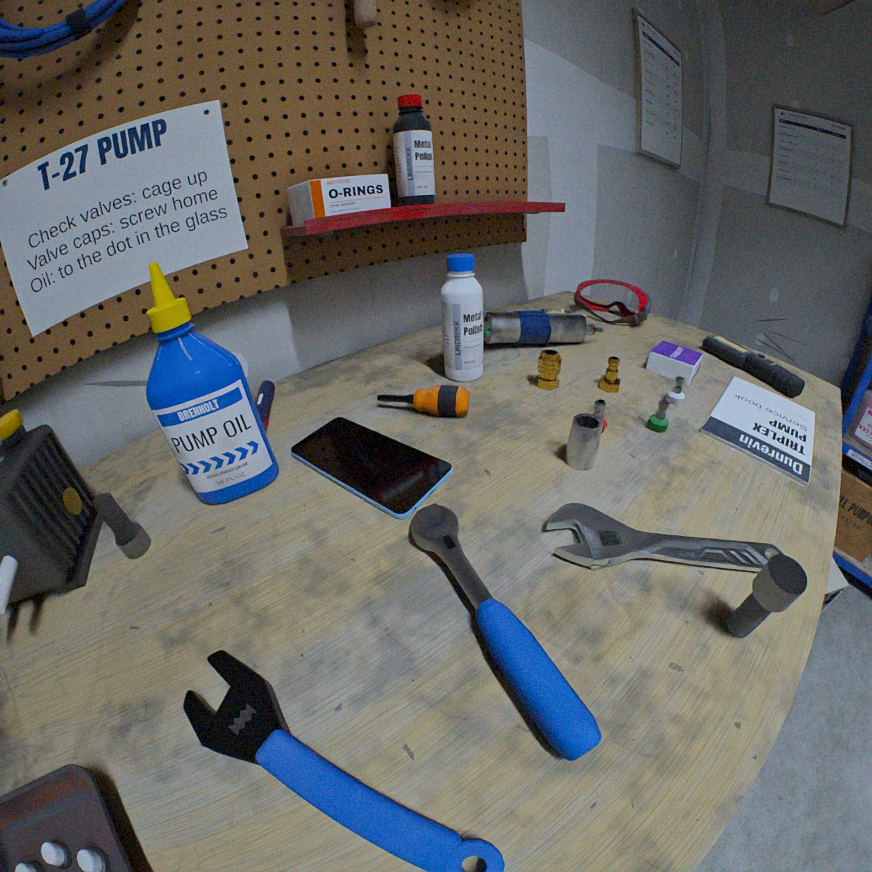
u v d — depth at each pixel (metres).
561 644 0.207
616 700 0.173
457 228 0.589
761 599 0.161
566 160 0.686
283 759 0.141
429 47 0.383
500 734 0.166
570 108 0.616
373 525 0.298
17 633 0.179
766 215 1.047
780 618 0.188
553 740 0.149
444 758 0.157
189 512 0.315
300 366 0.559
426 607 0.236
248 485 0.326
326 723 0.173
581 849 0.109
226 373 0.270
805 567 0.214
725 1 0.545
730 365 0.517
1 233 0.189
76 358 0.321
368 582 0.254
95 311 0.316
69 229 0.251
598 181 0.781
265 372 0.525
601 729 0.161
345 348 0.595
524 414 0.420
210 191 0.341
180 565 0.263
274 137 0.352
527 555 0.265
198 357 0.254
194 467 0.291
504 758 0.155
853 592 0.891
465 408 0.407
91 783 0.094
